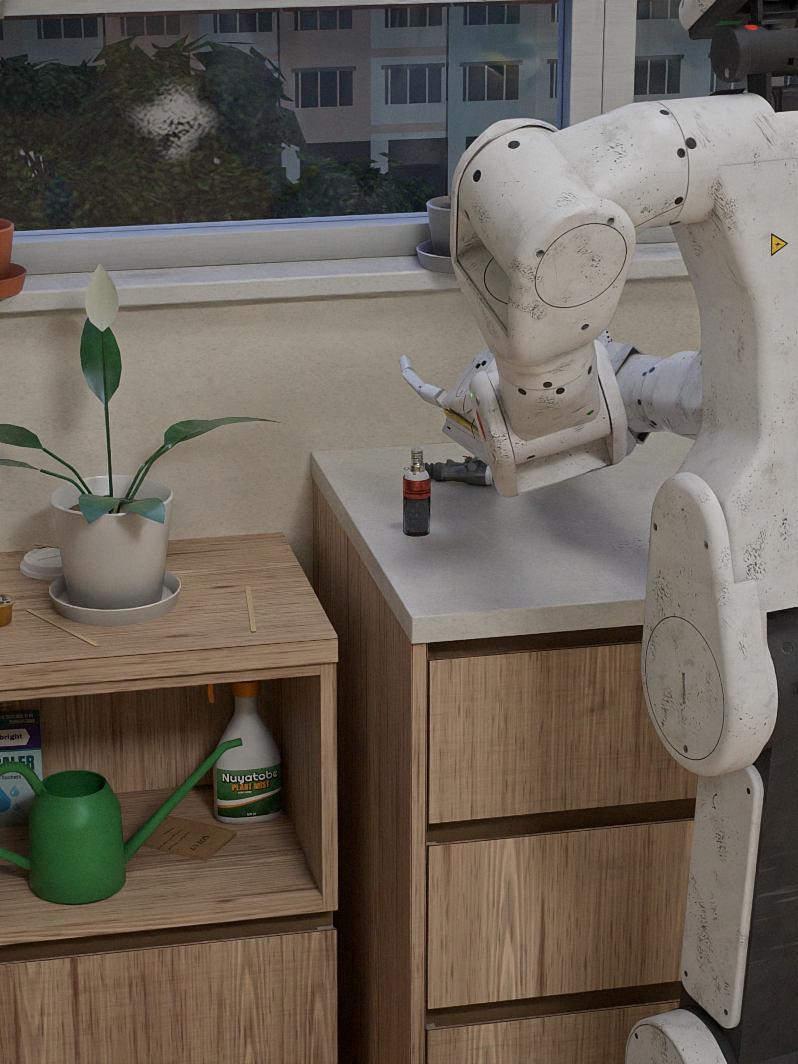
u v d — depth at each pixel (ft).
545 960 8.872
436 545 8.919
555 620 8.393
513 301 6.586
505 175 6.598
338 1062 10.362
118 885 9.384
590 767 8.653
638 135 6.591
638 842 8.793
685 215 6.695
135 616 9.075
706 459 7.051
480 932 8.777
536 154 6.613
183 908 9.283
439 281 9.712
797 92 6.822
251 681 9.769
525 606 8.365
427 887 8.692
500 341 6.805
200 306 9.643
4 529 9.772
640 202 6.584
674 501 7.009
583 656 8.505
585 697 8.558
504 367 6.984
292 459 9.930
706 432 7.115
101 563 9.024
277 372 9.797
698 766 7.106
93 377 9.142
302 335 9.769
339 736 9.793
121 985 9.300
